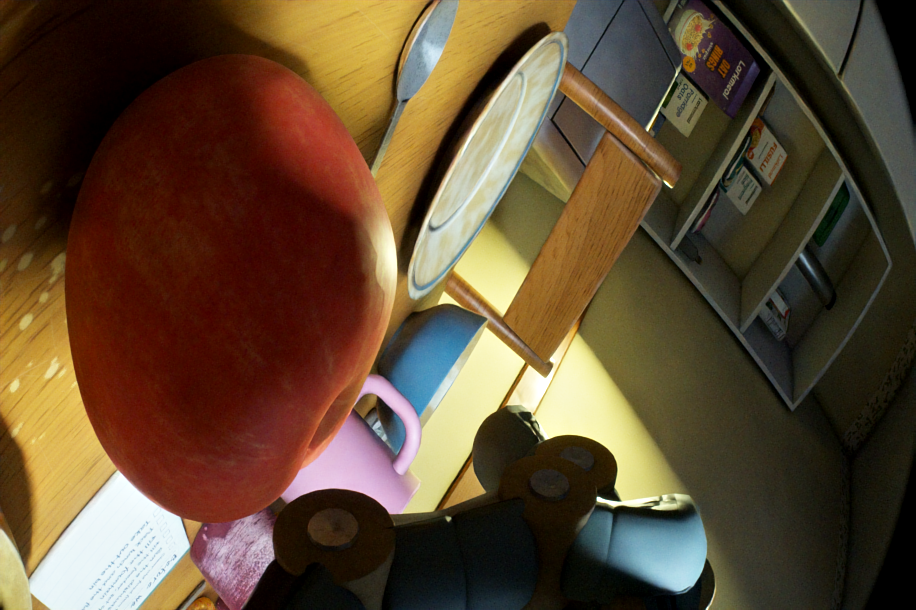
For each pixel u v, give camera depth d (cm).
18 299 9.0
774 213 147.3
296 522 5.7
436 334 48.3
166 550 25.8
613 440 102.8
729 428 121.7
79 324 7.5
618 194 61.7
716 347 139.3
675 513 5.9
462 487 82.4
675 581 5.6
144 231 7.2
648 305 134.3
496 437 9.7
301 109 9.2
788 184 140.1
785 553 104.6
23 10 5.4
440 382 46.1
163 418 7.5
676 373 123.8
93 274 7.2
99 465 16.1
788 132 133.5
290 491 35.2
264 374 8.0
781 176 140.9
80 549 16.0
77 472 14.7
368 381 36.6
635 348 122.0
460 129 32.9
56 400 12.1
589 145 84.6
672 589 5.6
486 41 28.8
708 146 154.9
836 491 133.1
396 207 31.9
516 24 31.4
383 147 23.6
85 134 9.2
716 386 128.9
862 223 122.0
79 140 9.1
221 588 30.2
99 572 18.5
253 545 30.9
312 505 6.0
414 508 79.0
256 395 8.0
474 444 10.2
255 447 8.4
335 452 35.2
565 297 71.9
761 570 98.1
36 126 7.5
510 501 6.2
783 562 102.5
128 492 18.5
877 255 108.8
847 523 126.8
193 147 7.6
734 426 123.1
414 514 6.4
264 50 13.8
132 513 19.7
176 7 9.9
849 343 141.0
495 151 43.8
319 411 9.5
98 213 7.3
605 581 5.9
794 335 156.3
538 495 6.4
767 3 122.0
